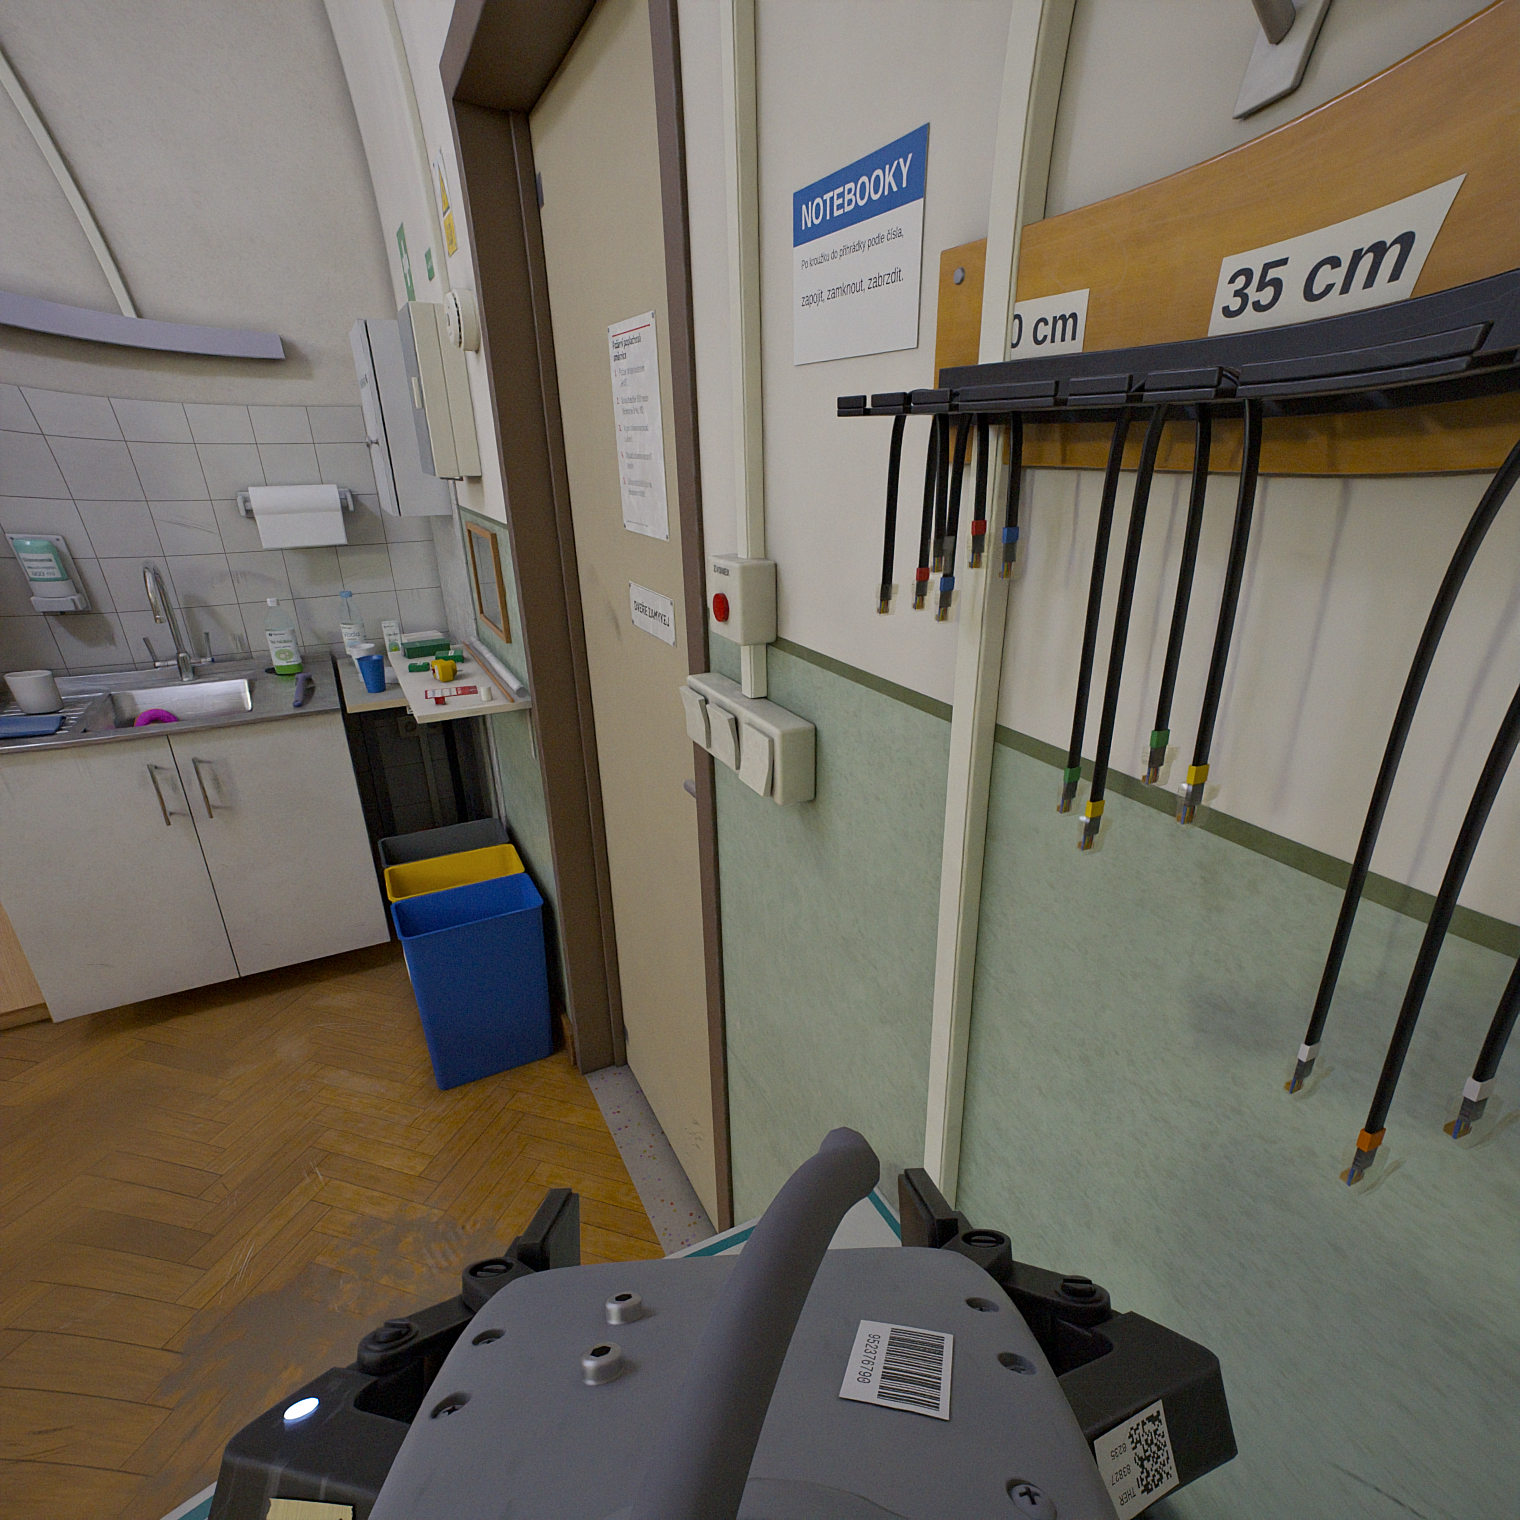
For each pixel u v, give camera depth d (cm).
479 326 165.9
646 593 142.3
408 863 234.9
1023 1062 58.4
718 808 101.0
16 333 234.6
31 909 222.8
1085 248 40.5
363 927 261.0
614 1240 178.0
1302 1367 43.8
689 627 96.0
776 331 69.2
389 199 231.3
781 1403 11.6
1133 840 46.3
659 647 142.3
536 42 126.5
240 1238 181.4
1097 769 37.3
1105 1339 16.7
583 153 130.3
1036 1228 60.7
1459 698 31.8
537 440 167.9
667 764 150.4
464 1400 13.0
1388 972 35.8
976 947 60.6
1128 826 46.4
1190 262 36.3
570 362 155.7
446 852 258.2
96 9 228.7
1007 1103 60.9
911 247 53.0
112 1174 199.3
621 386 134.1
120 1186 196.0
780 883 88.9
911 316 54.2
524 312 159.8
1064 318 42.2
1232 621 31.0
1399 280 30.4
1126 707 45.0
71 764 215.6
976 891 58.6
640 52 106.9
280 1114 213.3
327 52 242.4
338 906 255.6
